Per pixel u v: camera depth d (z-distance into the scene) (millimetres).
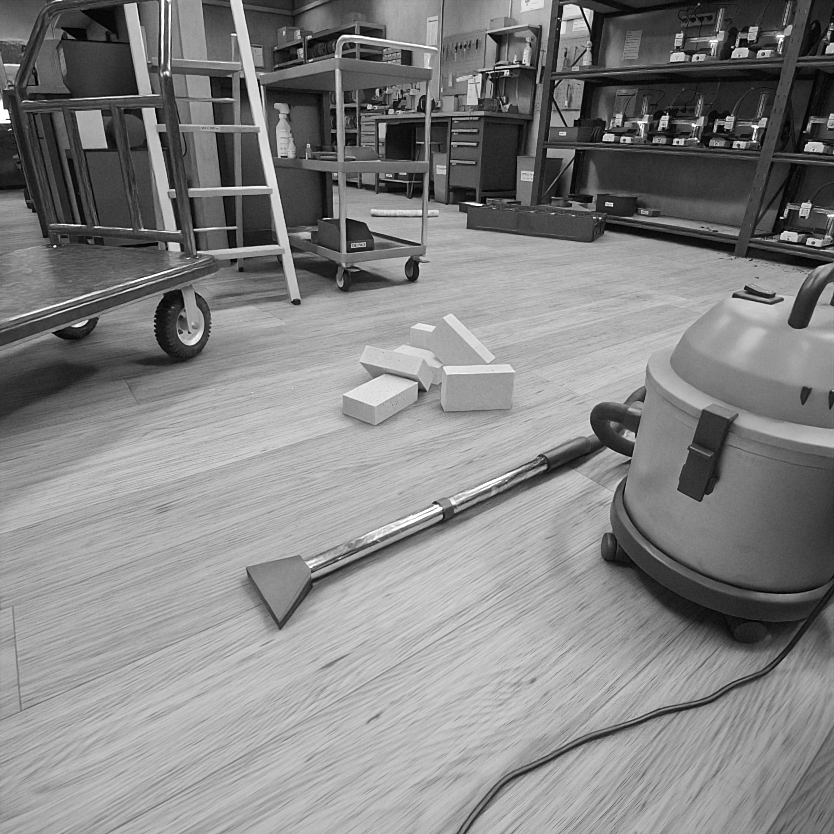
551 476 1045
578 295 2327
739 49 3105
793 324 569
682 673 651
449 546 856
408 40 6314
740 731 581
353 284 2385
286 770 537
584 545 865
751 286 666
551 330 1870
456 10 5582
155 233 1425
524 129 5209
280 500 952
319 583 776
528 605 749
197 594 748
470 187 5278
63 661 638
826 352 550
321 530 882
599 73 3846
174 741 558
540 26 4793
